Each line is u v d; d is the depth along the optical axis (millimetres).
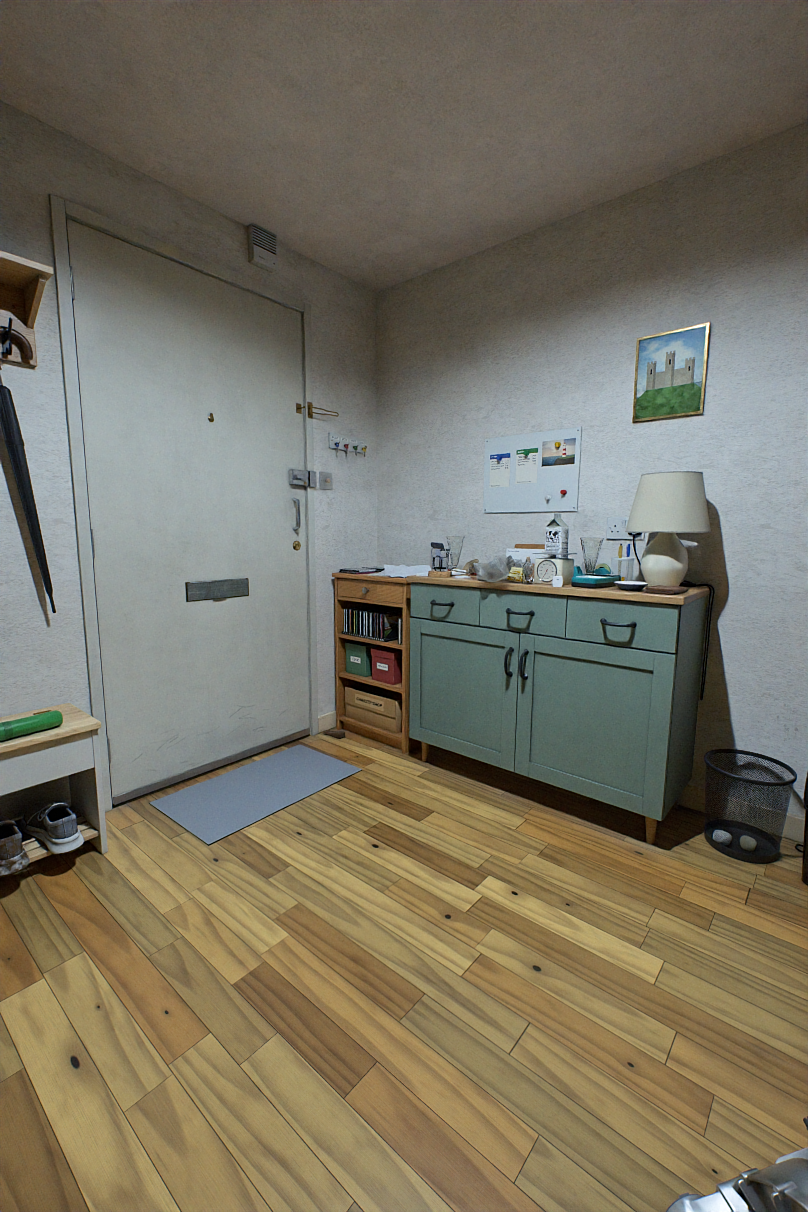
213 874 1610
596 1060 1050
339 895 1521
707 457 1866
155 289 1925
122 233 1811
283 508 2450
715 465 1852
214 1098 974
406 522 2794
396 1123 935
